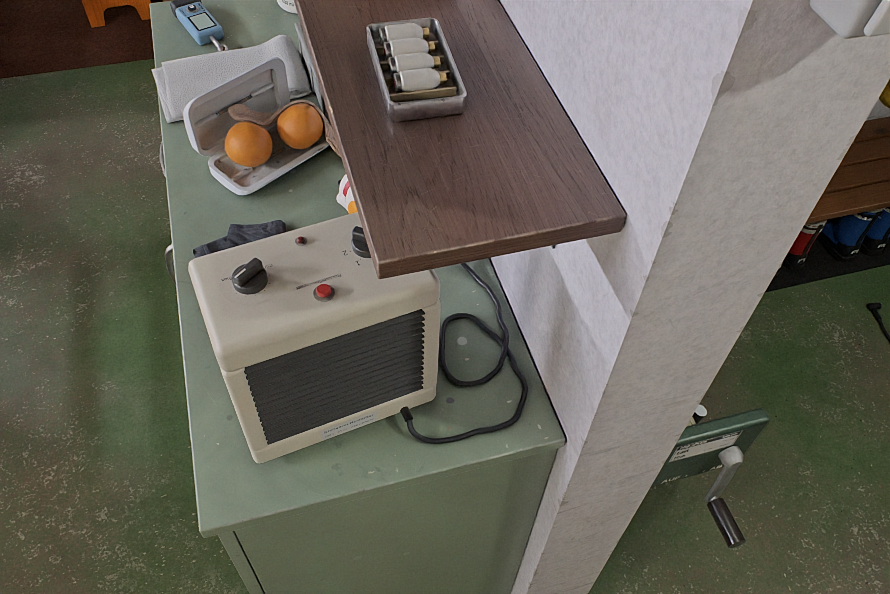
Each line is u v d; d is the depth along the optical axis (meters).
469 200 0.654
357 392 0.848
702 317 0.724
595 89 0.665
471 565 1.242
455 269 1.092
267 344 0.717
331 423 0.880
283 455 0.904
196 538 1.727
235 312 0.727
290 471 0.892
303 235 0.791
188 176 1.189
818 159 0.581
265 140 1.148
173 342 2.052
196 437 0.914
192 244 1.103
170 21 1.445
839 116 0.548
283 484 0.881
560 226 0.639
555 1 0.709
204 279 0.750
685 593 1.692
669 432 0.928
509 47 0.796
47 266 2.198
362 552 1.059
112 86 2.715
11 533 1.718
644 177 0.612
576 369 0.853
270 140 1.161
